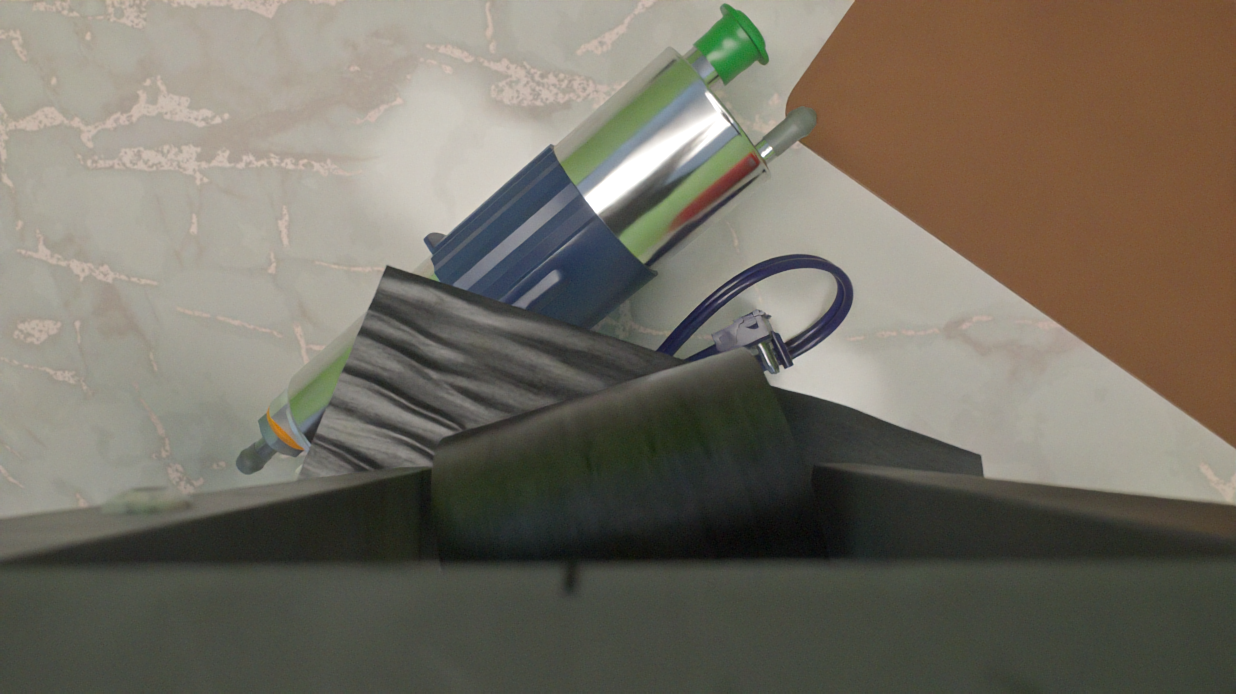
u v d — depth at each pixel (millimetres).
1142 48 258
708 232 279
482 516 104
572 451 107
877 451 141
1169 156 261
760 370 111
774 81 272
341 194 288
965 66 263
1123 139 262
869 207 274
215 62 287
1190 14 256
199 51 287
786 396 143
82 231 298
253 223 292
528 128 280
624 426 109
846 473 106
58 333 303
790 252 278
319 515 73
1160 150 261
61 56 291
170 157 292
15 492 311
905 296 276
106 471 307
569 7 275
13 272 301
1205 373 268
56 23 290
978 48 262
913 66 265
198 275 296
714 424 106
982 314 275
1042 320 273
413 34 280
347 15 281
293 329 295
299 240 291
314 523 72
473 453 112
